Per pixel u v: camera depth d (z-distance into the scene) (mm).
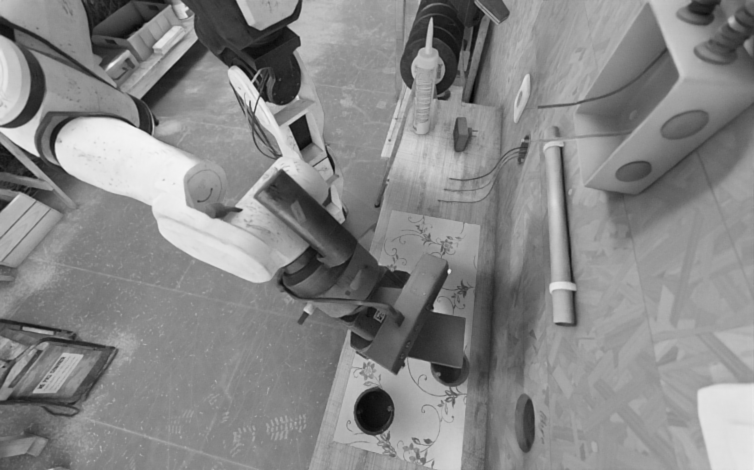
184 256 1578
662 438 182
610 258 263
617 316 241
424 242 691
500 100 981
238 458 1146
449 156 822
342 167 1861
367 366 563
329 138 1989
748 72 161
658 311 202
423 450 498
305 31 2656
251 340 1360
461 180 776
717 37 161
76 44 305
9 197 1628
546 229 415
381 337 271
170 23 2198
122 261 1571
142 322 1410
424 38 932
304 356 1322
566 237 340
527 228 493
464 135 779
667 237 206
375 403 530
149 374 1298
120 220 1699
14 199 1512
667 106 175
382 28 2655
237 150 1952
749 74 160
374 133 2004
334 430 516
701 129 180
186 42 2279
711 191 180
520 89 686
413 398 536
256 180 1824
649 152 204
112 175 266
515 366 435
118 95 321
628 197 254
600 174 231
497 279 618
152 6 2342
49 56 285
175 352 1341
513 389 427
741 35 154
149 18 2303
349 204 1515
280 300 1449
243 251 232
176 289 1488
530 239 470
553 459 294
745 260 154
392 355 259
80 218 1711
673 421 177
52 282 1520
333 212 1251
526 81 647
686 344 178
